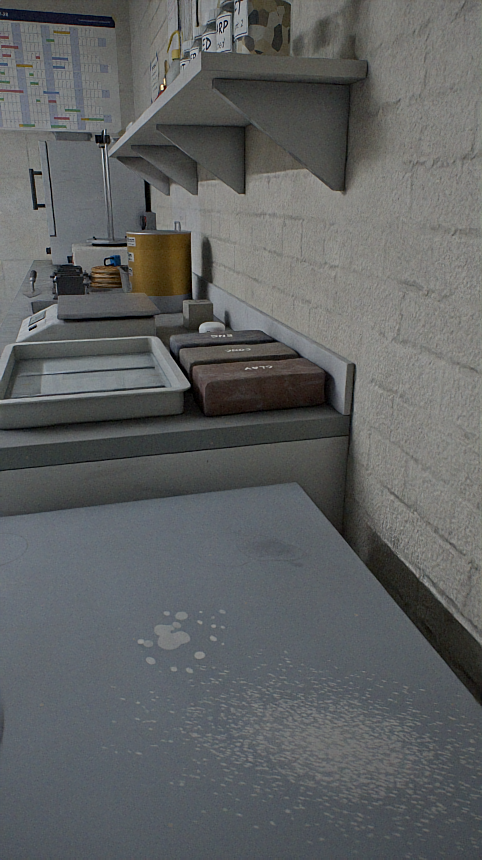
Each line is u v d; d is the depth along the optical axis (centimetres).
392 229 83.4
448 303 72.4
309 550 77.3
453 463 74.4
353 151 92.4
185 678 56.8
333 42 95.8
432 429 78.2
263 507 88.1
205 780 46.9
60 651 60.2
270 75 84.1
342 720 52.1
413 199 77.7
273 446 99.6
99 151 299.2
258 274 145.0
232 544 78.7
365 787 46.2
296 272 120.4
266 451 99.6
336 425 101.2
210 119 130.5
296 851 41.9
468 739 50.5
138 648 60.5
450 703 54.0
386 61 81.1
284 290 128.1
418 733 51.0
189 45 126.3
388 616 65.2
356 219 93.4
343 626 63.6
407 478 85.5
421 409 80.3
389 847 42.1
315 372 102.4
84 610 66.1
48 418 95.4
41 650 60.3
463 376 70.9
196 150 143.1
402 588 89.9
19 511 92.2
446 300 72.8
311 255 112.1
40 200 349.3
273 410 103.5
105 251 268.5
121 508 87.9
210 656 59.5
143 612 65.8
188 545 78.5
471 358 69.1
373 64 84.5
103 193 306.1
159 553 76.7
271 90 88.5
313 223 109.9
